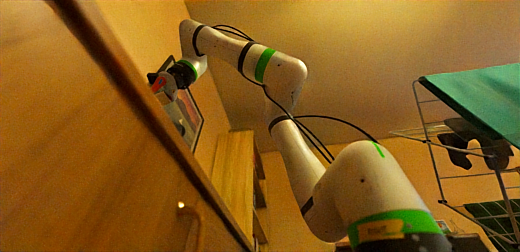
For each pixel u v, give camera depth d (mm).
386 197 299
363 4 1542
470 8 1575
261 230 1677
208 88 1804
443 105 2263
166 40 1168
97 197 158
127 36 846
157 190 232
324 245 1858
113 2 792
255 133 2531
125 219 182
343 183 355
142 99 213
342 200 348
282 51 1792
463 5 1559
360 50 1798
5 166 108
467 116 752
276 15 1586
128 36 852
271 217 2128
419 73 1971
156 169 236
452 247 262
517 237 588
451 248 263
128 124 201
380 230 276
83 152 152
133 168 200
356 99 2182
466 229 1771
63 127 140
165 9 1205
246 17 1592
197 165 322
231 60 691
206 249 340
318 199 436
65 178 137
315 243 1882
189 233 292
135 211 195
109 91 183
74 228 139
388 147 2538
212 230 376
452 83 867
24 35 125
